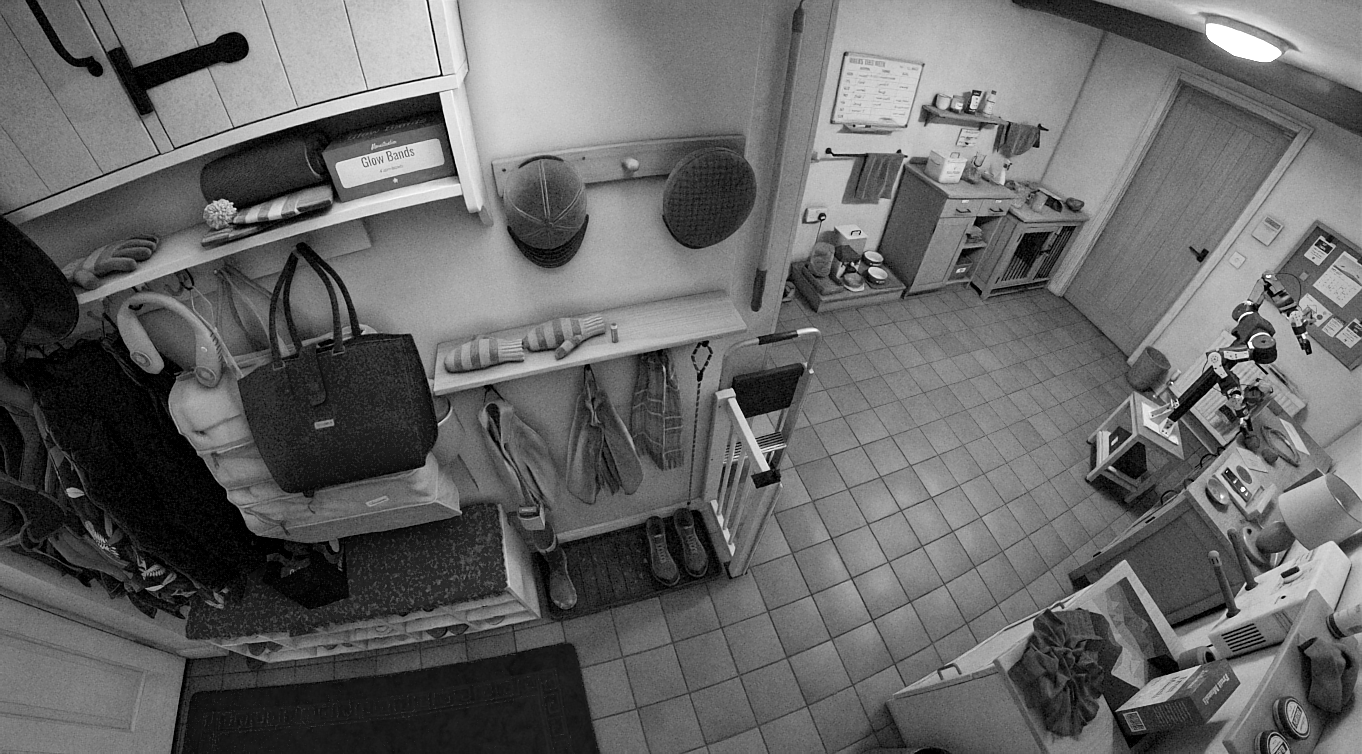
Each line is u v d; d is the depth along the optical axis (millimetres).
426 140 570
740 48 709
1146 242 2565
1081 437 2343
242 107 403
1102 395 2601
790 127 1028
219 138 413
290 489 681
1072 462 2215
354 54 426
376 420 693
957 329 2968
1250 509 1095
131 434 652
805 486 2102
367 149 540
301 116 448
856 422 2372
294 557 1119
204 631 983
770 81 927
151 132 362
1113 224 2791
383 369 693
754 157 1064
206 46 335
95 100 302
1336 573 618
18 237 321
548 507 1378
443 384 878
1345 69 653
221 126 405
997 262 3036
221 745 1065
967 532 1936
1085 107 2665
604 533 1872
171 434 733
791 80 895
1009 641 1186
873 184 2731
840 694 1474
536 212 706
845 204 2903
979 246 2995
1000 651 1063
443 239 795
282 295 732
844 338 2825
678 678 1512
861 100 2345
